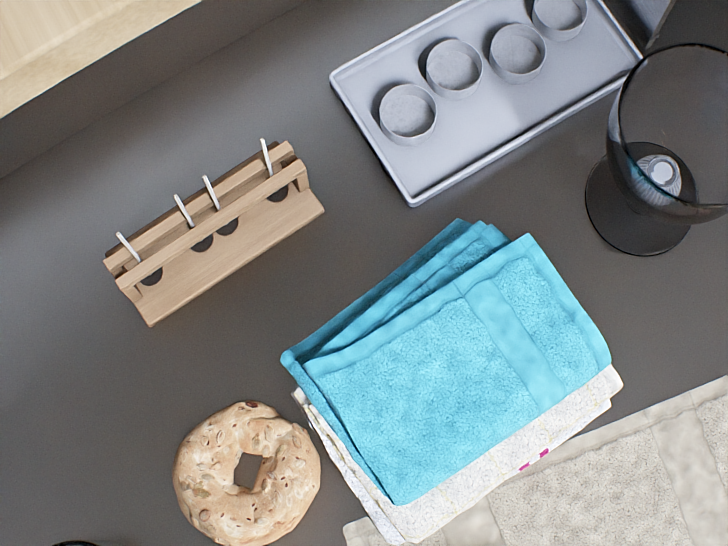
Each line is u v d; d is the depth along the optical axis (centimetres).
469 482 64.6
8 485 68.0
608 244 71.7
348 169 73.0
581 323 65.4
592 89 73.9
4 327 70.5
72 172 73.1
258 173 68.2
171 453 68.5
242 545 64.9
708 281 71.0
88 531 67.3
